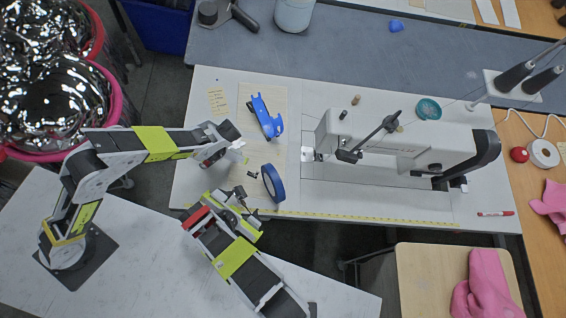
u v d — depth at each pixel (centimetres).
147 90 185.0
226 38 117.0
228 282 47.2
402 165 102.3
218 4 121.4
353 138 80.5
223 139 71.9
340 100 112.4
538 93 101.1
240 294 42.5
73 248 65.8
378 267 116.7
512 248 185.4
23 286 72.6
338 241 169.5
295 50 120.3
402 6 137.4
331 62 121.0
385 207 99.4
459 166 95.9
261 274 43.9
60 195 58.0
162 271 78.7
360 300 83.9
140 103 181.1
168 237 81.9
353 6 134.6
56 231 62.7
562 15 158.1
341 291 84.0
